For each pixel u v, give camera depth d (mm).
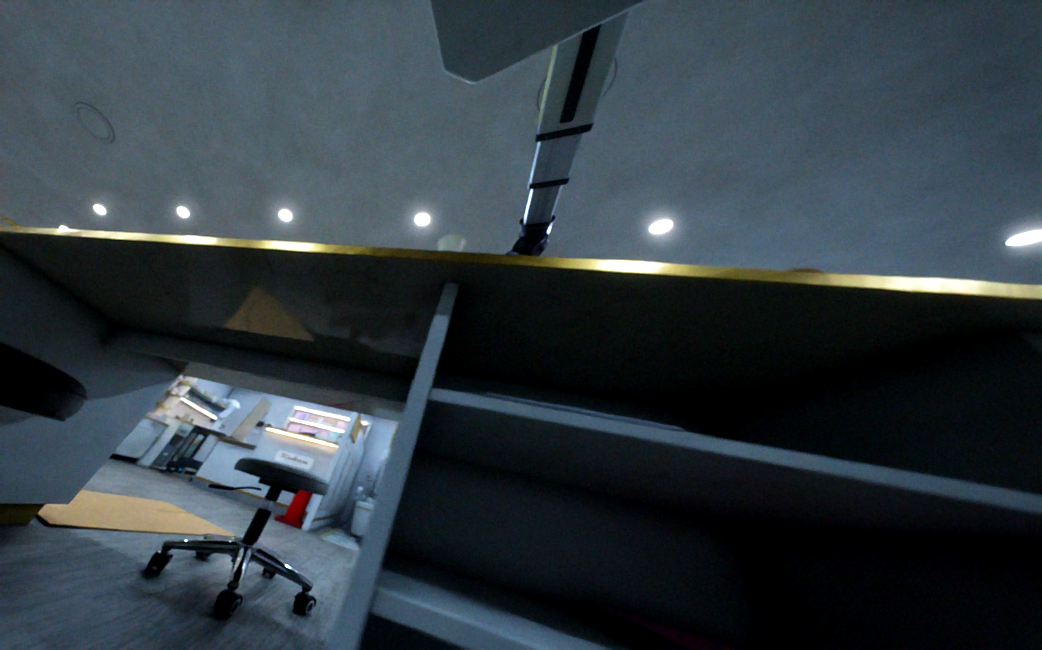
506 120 1361
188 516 1684
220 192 2156
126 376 1047
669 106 1187
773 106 1116
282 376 765
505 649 188
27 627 488
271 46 1350
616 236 1689
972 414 279
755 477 263
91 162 2227
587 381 528
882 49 952
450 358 583
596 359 468
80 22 1463
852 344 328
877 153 1151
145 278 624
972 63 933
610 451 299
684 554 410
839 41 960
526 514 461
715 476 284
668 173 1375
